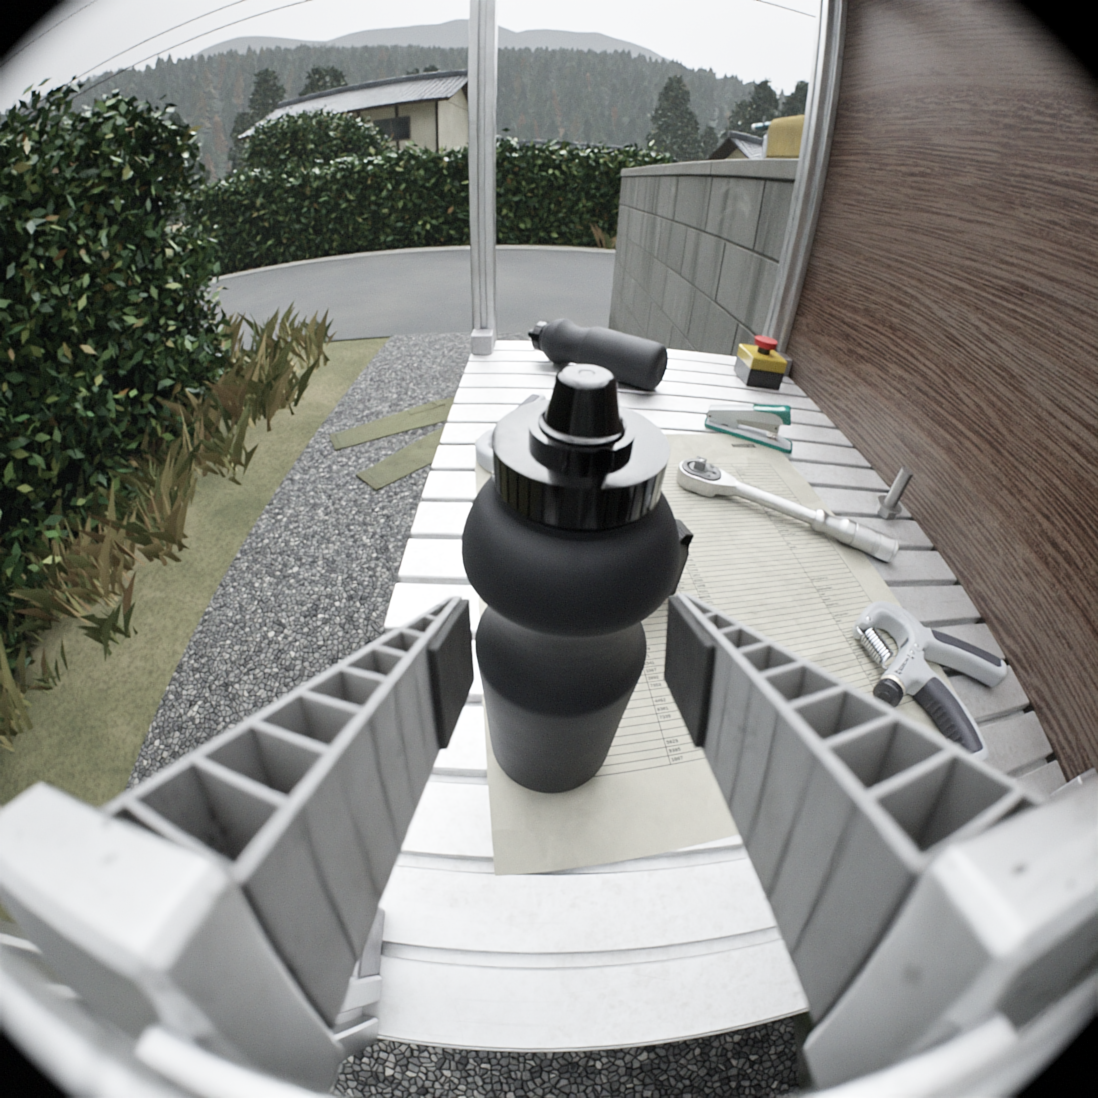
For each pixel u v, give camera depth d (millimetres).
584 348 671
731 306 1117
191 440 2073
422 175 6741
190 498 1716
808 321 698
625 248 2453
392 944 198
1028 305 267
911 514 486
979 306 333
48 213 869
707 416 600
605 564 129
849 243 542
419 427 2114
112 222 1281
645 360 632
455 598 110
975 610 370
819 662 333
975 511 377
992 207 271
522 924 205
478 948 193
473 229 658
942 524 430
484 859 235
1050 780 224
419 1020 160
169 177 1483
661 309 1809
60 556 1242
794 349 757
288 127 8242
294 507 1670
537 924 205
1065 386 244
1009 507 329
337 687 67
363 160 6575
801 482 520
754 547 431
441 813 251
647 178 1838
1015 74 157
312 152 8515
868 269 513
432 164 6714
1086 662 225
